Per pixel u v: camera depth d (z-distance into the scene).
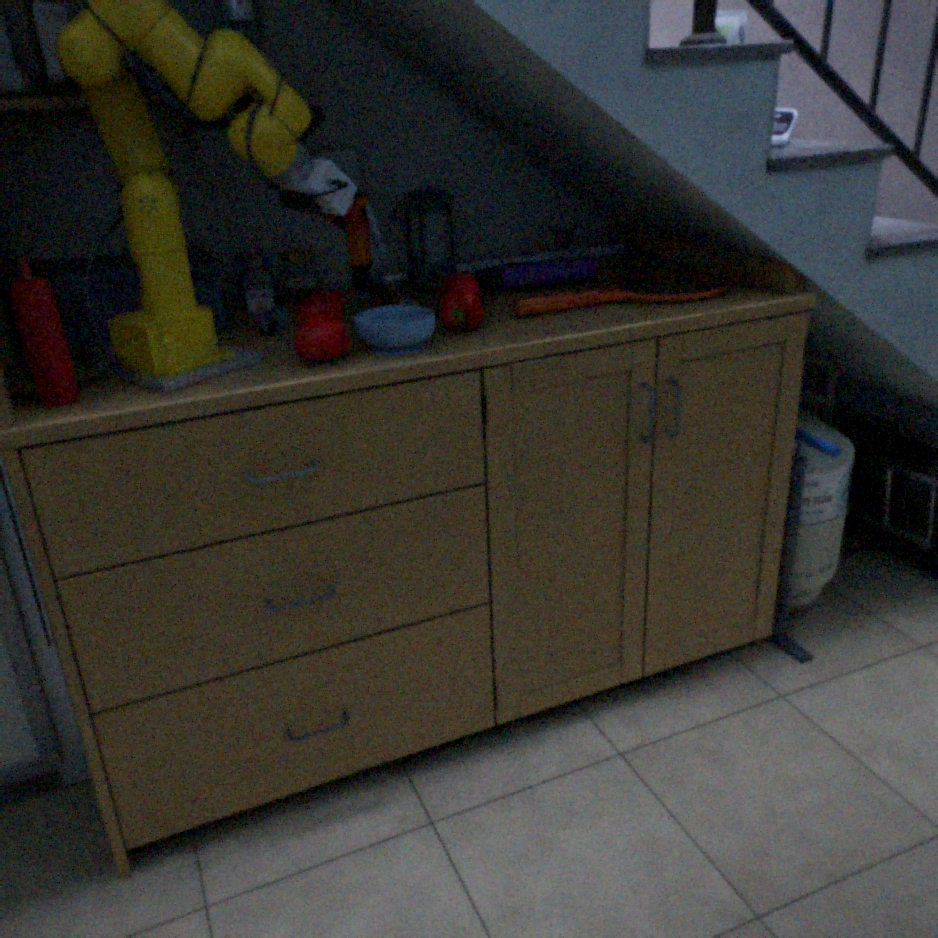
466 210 1.951
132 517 1.314
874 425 2.302
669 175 1.533
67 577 1.314
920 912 1.418
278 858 1.560
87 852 1.594
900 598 2.212
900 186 2.818
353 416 1.396
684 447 1.702
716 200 1.530
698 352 1.625
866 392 2.437
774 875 1.487
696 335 1.609
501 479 1.553
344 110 1.774
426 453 1.473
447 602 1.603
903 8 2.580
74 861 1.577
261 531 1.405
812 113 2.586
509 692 1.744
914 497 2.301
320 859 1.554
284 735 1.566
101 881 1.535
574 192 2.039
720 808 1.621
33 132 1.581
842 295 1.725
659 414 1.641
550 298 1.623
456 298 1.512
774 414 1.764
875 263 1.728
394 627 1.576
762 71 1.475
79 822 1.658
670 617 1.856
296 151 1.341
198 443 1.313
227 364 1.387
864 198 1.659
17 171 1.592
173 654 1.422
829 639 2.070
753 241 1.644
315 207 1.403
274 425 1.350
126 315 1.387
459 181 1.921
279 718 1.549
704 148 1.484
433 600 1.589
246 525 1.391
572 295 1.641
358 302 1.778
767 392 1.735
